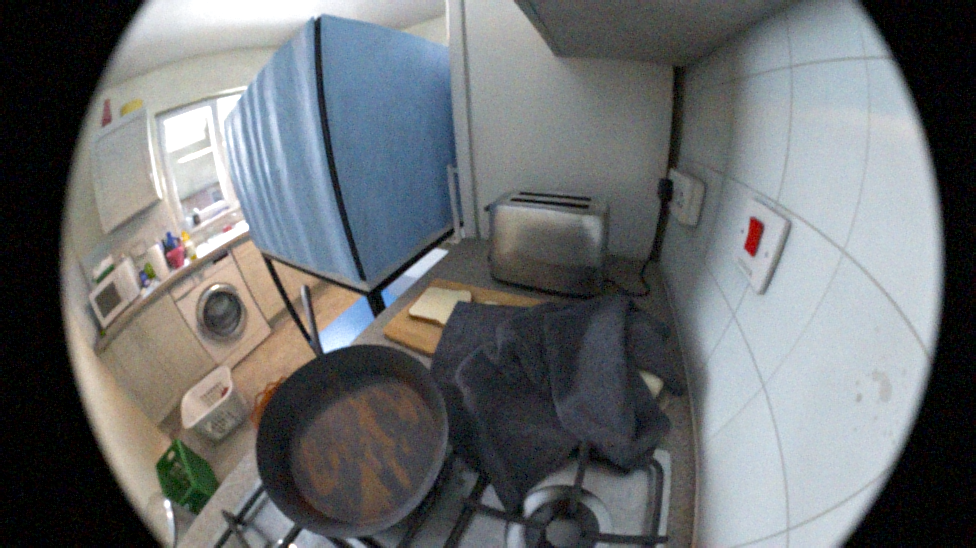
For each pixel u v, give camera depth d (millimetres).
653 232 629
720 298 283
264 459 151
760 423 132
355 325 1427
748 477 110
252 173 618
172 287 750
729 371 219
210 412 657
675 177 434
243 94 464
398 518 134
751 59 153
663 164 537
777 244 158
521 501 207
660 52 336
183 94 652
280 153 491
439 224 862
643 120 505
